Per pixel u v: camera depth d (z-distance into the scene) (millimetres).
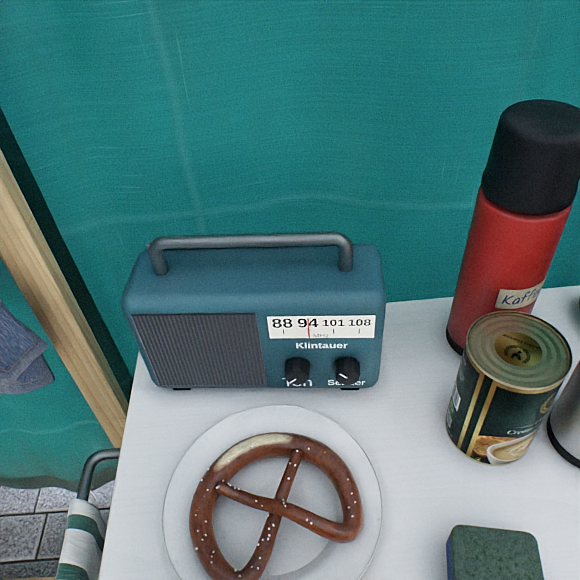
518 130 387
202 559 411
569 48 587
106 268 800
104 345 896
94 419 1067
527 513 445
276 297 452
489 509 450
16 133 620
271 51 609
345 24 584
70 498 1286
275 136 687
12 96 593
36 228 574
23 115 611
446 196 706
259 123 669
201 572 417
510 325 436
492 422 432
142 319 469
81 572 478
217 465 467
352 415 526
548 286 871
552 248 449
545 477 466
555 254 821
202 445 496
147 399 559
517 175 403
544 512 444
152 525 463
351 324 461
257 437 484
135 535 458
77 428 1084
